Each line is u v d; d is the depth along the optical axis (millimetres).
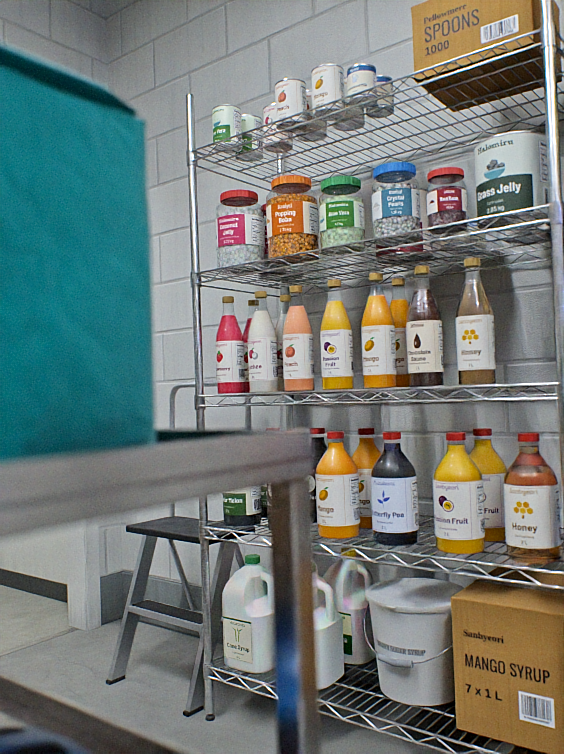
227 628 1950
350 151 2220
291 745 587
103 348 571
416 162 2075
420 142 2067
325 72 1749
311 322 2318
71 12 2853
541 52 1498
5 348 504
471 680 1534
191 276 2004
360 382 2200
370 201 2175
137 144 614
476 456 1680
